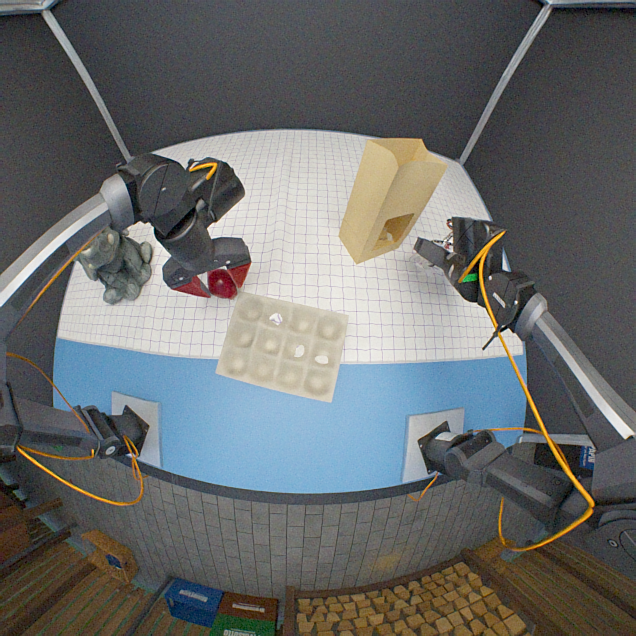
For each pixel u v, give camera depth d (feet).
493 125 1.205
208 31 0.674
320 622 1.376
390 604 1.642
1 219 0.496
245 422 1.369
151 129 1.821
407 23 0.531
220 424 1.360
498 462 0.618
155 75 1.005
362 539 3.102
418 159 0.999
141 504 3.127
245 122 2.079
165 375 1.435
